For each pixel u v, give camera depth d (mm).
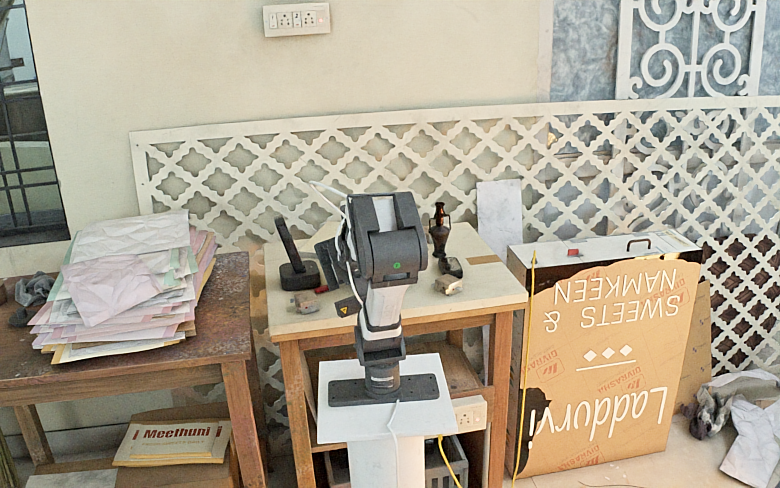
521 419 1940
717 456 2151
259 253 2037
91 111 1823
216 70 1863
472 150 2081
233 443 1846
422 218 2193
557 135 2221
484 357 2227
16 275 1953
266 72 1898
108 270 1379
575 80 2157
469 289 1602
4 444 2013
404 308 1523
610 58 2153
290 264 1667
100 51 1766
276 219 1565
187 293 1407
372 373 1151
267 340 2241
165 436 1752
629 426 2111
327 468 1854
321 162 2000
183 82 1854
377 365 1150
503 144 2155
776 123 2270
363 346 1136
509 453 2114
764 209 2551
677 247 1906
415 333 1593
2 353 1391
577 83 2163
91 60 1769
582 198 2196
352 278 1343
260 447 2045
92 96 1808
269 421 2361
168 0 1757
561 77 2142
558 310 1869
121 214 1960
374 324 1079
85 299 1304
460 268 1666
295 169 1991
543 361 1932
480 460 1981
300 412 1597
